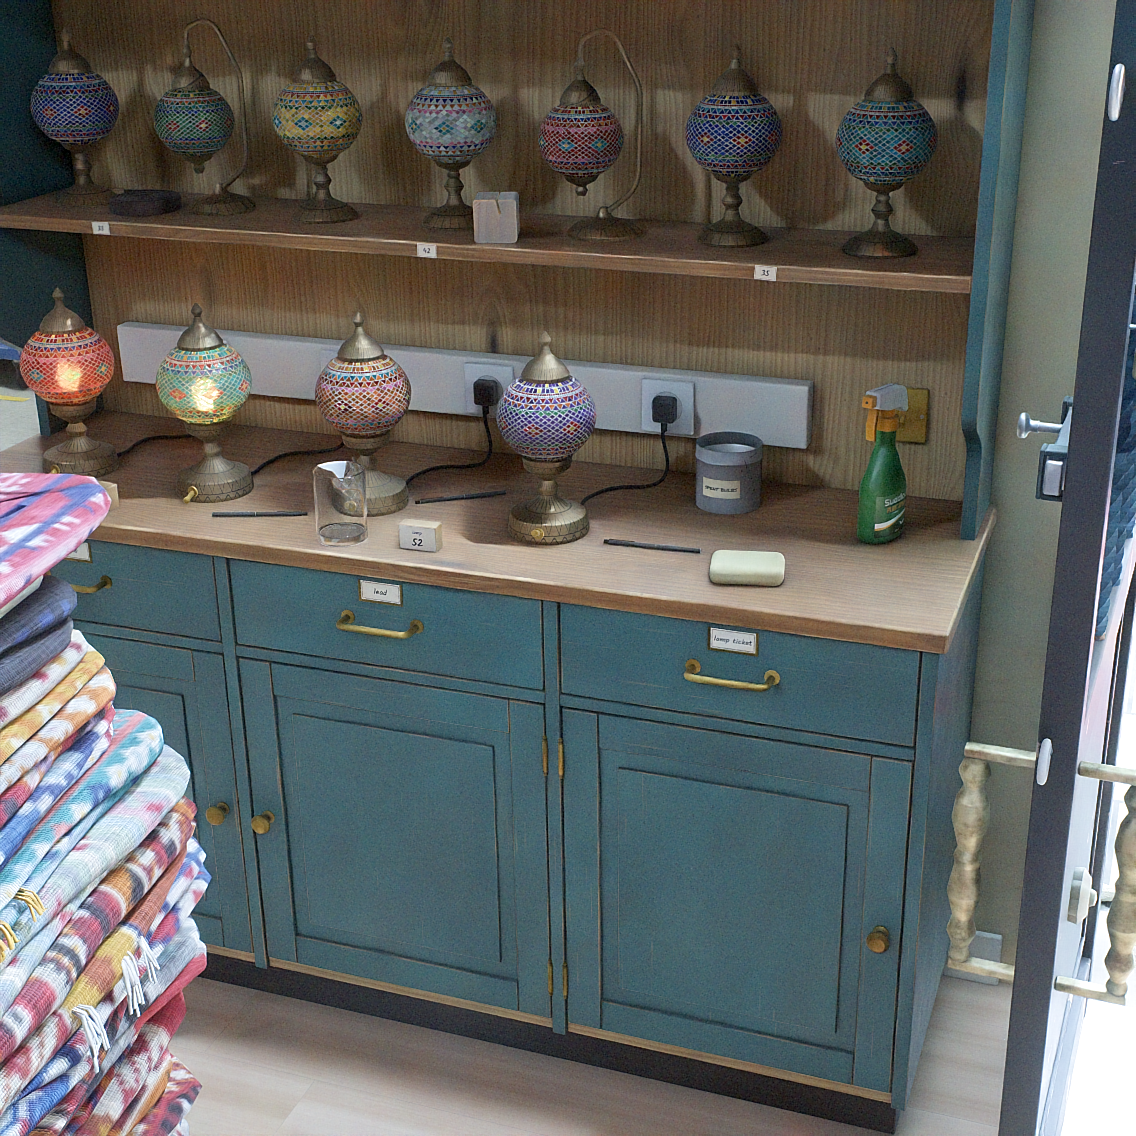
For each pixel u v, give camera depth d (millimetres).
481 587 2348
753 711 2299
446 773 2519
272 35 2678
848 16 2371
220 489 2607
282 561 2448
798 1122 2569
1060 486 1593
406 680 2478
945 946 2756
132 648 2635
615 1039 2604
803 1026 2466
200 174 2814
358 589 2446
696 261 2314
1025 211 2400
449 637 2424
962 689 2514
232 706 2607
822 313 2540
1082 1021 2735
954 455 2551
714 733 2333
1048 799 1706
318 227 2552
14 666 845
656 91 2502
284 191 2773
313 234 2505
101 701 900
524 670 2401
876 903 2345
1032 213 2397
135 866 909
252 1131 2568
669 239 2440
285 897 2718
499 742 2472
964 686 2537
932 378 2519
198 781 2700
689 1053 2565
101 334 3001
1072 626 1630
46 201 2770
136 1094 1019
